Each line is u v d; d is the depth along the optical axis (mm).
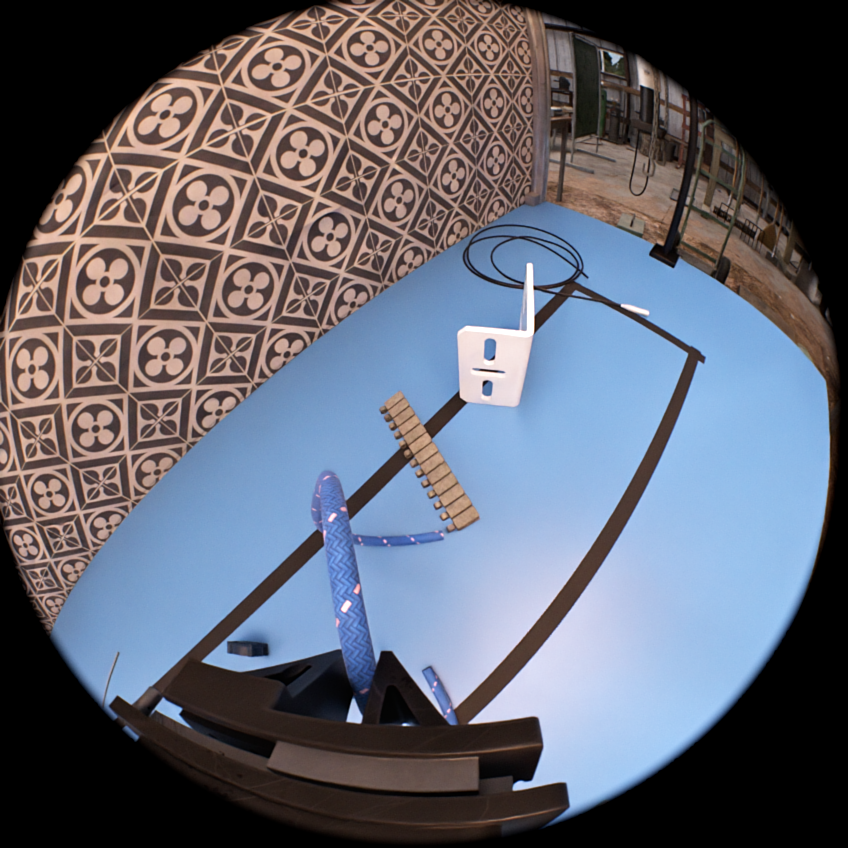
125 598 309
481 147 482
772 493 269
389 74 287
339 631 92
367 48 237
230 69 166
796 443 289
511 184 604
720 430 332
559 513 320
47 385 213
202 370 380
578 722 205
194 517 367
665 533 286
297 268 403
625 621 250
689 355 399
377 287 530
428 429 392
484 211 601
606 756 172
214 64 146
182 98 158
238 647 252
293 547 336
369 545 304
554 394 395
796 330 1328
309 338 489
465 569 305
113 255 218
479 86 379
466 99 387
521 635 264
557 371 412
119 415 312
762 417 326
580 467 342
